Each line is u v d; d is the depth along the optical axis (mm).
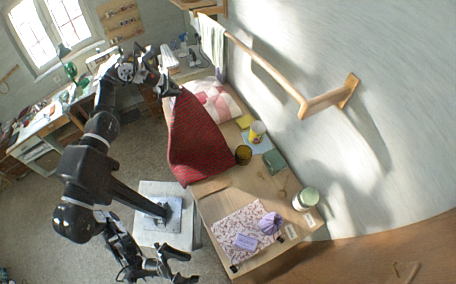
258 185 740
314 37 387
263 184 741
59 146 1420
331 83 404
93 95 1267
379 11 188
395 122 254
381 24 200
